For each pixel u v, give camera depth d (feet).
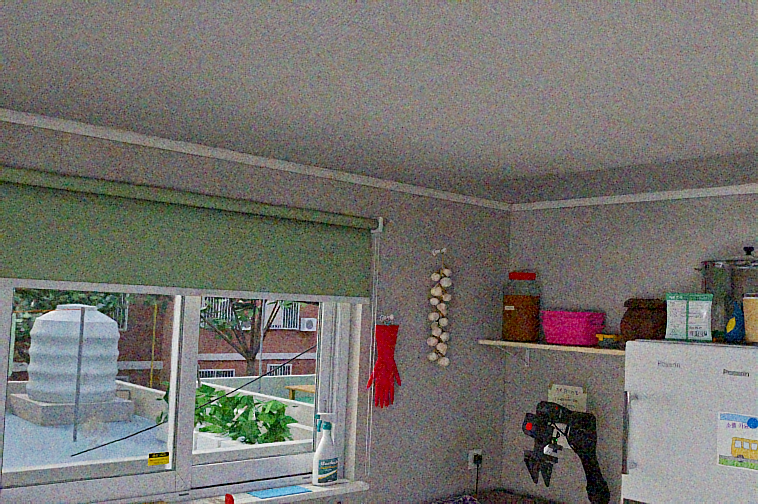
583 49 4.892
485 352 11.696
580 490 10.829
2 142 7.156
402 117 6.894
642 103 6.068
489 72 5.468
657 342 7.592
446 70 5.468
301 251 9.376
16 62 5.669
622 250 10.664
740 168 8.461
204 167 8.587
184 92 6.351
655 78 5.411
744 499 6.802
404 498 10.495
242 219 8.851
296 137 7.928
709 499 7.036
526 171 9.275
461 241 11.397
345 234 9.861
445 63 5.311
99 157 7.784
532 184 10.201
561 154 8.184
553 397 11.295
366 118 6.990
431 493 10.846
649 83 5.536
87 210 7.642
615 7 4.190
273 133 7.783
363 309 10.092
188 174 8.452
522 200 11.713
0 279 7.035
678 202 10.108
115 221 7.829
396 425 10.430
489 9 4.312
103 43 5.170
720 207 9.682
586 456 9.420
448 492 11.078
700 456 7.137
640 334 9.534
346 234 9.872
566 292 11.286
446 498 11.047
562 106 6.277
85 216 7.622
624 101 6.038
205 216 8.532
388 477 10.308
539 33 4.648
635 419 7.660
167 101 6.667
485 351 11.696
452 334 11.216
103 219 7.745
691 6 4.117
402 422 10.506
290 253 9.266
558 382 11.257
